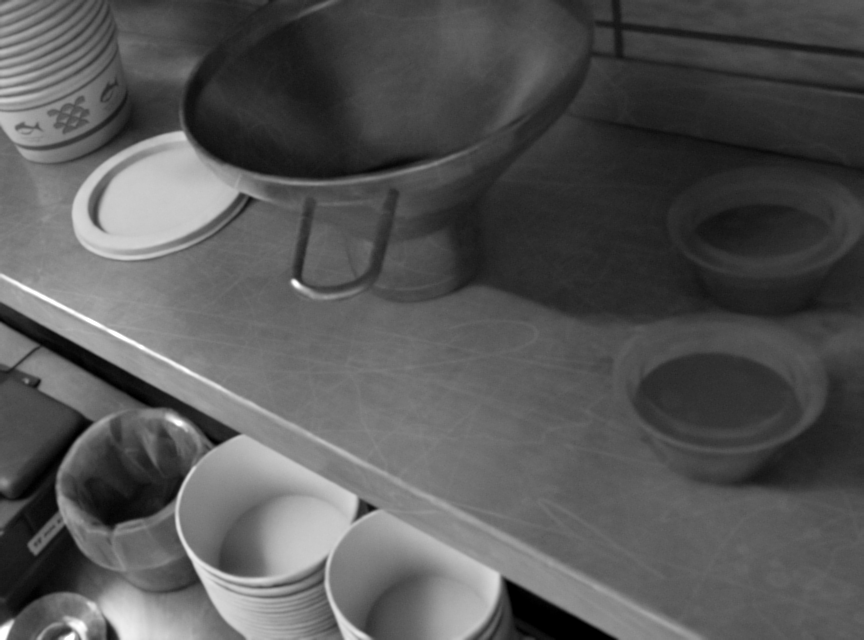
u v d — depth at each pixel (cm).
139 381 120.2
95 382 122.6
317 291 32.8
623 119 48.0
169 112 63.6
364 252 44.6
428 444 39.5
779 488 33.4
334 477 42.4
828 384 35.4
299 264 34.1
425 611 75.5
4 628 102.1
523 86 41.9
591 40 36.3
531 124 35.1
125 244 54.3
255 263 50.6
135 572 96.4
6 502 100.2
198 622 94.7
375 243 33.5
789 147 42.9
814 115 41.3
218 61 46.1
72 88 60.1
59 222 59.4
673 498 34.5
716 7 41.7
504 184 48.3
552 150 48.8
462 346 42.3
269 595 78.0
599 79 47.5
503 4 43.2
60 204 60.7
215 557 87.1
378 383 42.5
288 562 84.9
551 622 85.7
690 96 44.7
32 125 61.9
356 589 75.7
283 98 46.9
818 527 32.1
